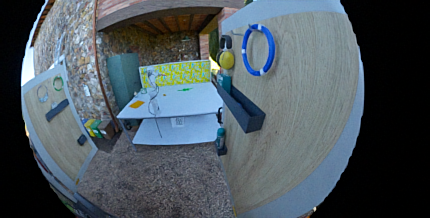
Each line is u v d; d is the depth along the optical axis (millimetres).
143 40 4179
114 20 1390
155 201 840
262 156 303
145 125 2172
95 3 1053
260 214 162
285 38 183
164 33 5069
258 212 183
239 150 521
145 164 1454
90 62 1624
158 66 2439
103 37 1651
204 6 1480
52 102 390
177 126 2089
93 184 726
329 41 56
